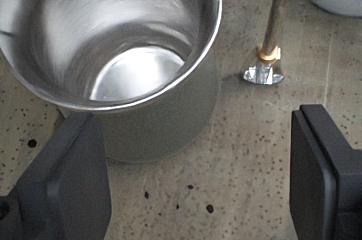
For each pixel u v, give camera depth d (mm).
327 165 88
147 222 245
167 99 175
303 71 266
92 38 248
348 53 268
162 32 259
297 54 270
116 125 183
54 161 94
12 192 99
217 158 254
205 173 251
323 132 100
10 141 263
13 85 273
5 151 261
